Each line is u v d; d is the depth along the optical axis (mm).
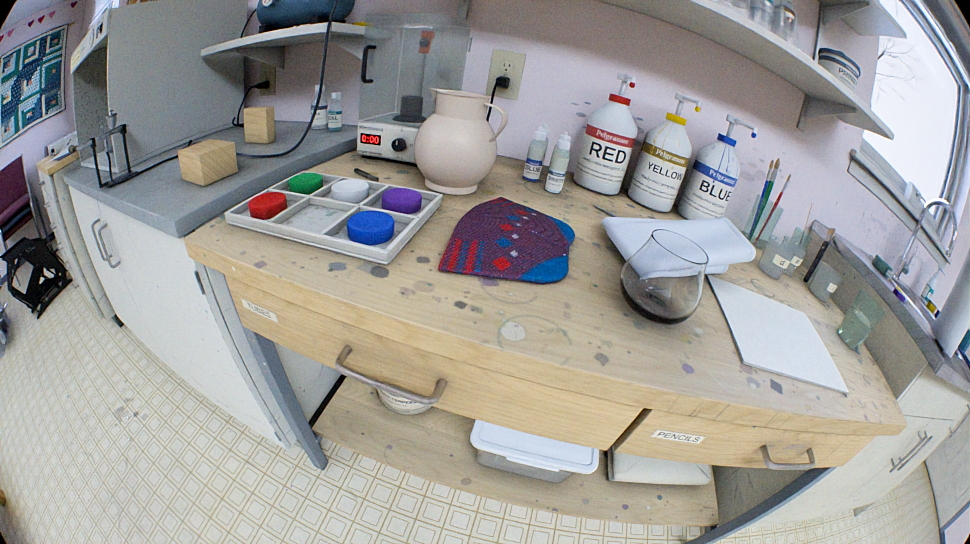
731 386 275
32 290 645
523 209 510
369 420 818
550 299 352
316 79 809
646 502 702
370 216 400
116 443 560
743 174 678
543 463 632
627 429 357
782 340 347
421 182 579
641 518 663
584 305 353
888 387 278
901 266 496
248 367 562
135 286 561
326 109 778
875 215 545
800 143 571
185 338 573
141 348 905
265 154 582
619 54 622
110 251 537
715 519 638
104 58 432
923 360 208
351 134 762
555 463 629
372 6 663
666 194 650
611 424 339
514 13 624
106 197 376
